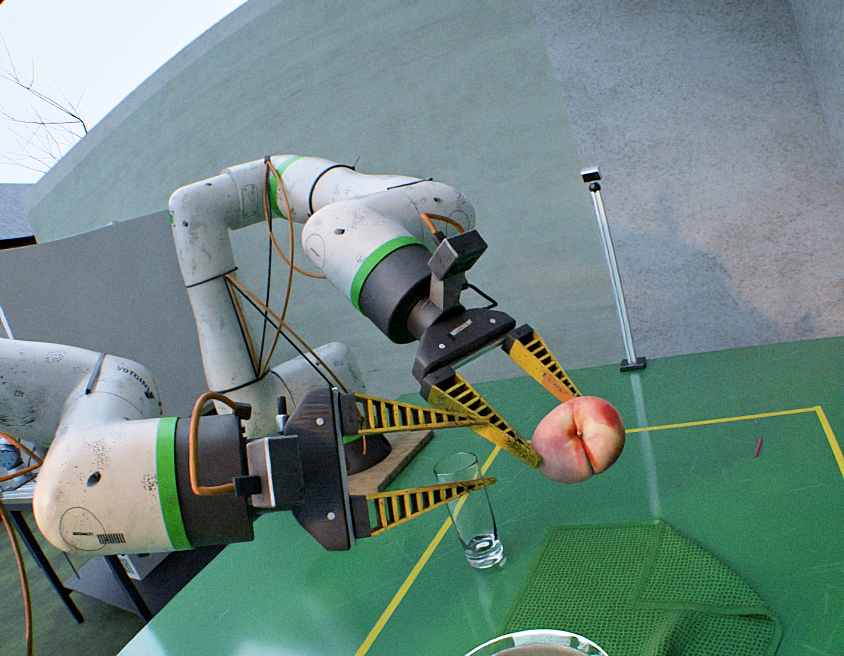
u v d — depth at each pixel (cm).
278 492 30.4
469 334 55.4
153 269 185.7
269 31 166.5
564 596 61.4
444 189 66.7
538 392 131.2
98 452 30.5
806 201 139.5
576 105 148.3
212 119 190.4
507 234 181.8
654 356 174.9
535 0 134.3
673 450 87.7
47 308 134.2
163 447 33.0
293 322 220.6
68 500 28.4
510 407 126.4
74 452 29.6
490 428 50.1
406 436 120.9
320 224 57.5
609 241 120.3
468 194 179.5
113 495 30.2
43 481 27.9
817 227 141.6
